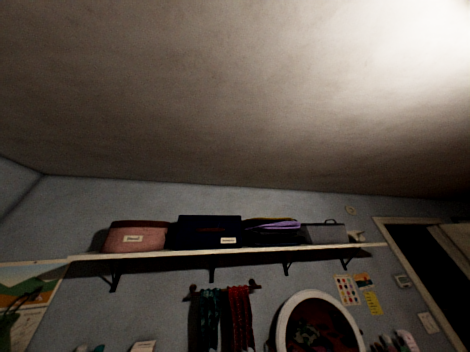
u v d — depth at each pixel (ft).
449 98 1.513
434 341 3.030
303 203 4.441
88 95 1.417
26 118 1.680
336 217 4.413
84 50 1.073
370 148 2.400
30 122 1.739
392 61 1.175
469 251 4.627
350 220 4.471
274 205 4.147
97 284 2.386
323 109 1.623
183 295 2.551
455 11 0.912
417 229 11.975
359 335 2.498
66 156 2.491
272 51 1.097
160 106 1.551
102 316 2.197
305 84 1.346
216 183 3.941
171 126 1.840
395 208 5.315
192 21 0.936
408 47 1.087
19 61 1.134
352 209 4.760
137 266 2.641
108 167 2.917
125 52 1.089
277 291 2.913
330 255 3.634
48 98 1.441
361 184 4.222
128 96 1.434
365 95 1.464
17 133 1.920
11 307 2.048
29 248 2.454
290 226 3.009
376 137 2.121
